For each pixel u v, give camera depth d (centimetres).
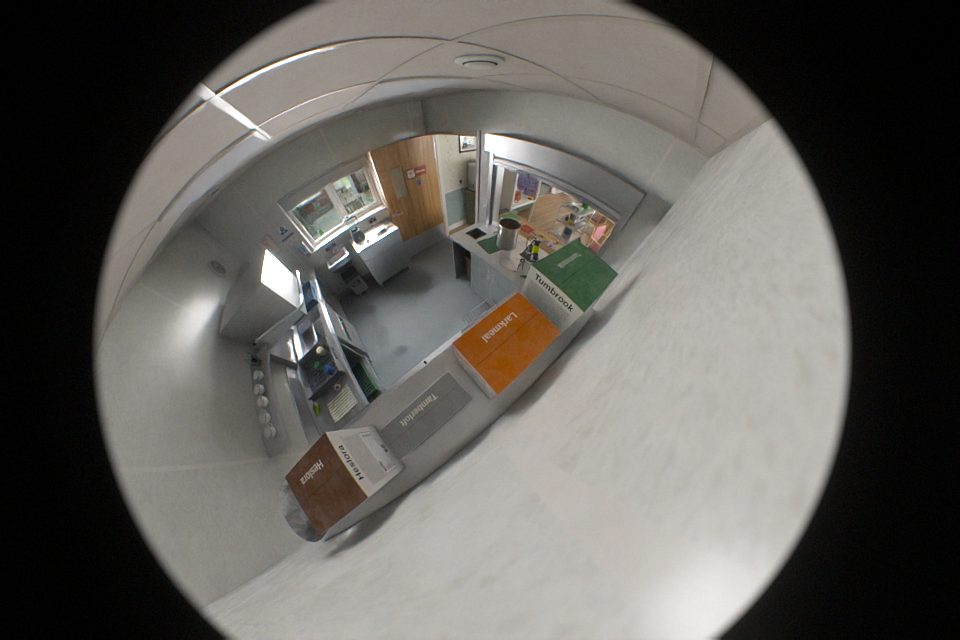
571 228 273.9
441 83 38.3
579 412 14.2
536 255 154.1
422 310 270.0
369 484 25.2
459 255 247.9
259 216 92.9
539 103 58.6
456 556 7.2
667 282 14.7
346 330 201.1
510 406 47.2
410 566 7.7
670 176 42.2
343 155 113.9
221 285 69.7
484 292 244.4
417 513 18.8
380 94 37.7
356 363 216.5
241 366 74.5
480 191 181.0
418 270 301.4
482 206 199.8
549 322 38.3
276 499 48.2
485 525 9.1
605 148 60.2
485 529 8.6
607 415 10.2
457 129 119.7
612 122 42.3
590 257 39.0
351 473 23.7
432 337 253.5
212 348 51.4
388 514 26.3
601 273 37.0
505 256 189.6
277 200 98.3
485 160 137.9
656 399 6.8
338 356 147.5
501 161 122.6
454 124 115.3
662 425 5.3
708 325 5.4
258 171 58.7
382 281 274.6
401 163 158.0
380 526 21.1
